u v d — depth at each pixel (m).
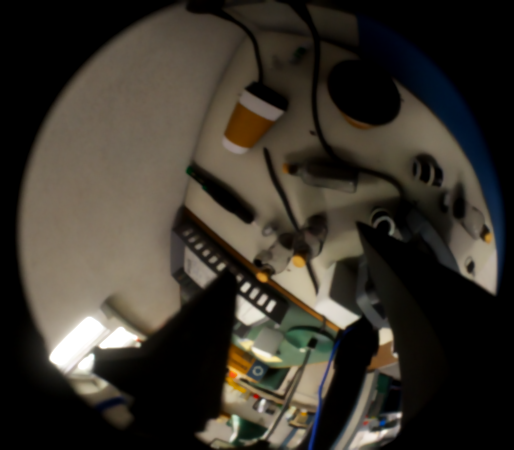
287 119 0.198
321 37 0.098
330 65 0.121
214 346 0.054
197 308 0.055
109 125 0.110
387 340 0.265
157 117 0.176
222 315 0.064
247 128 0.182
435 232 0.084
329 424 0.075
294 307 0.365
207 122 0.259
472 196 0.070
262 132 0.195
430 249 0.090
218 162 0.290
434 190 0.126
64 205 0.097
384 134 0.141
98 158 0.127
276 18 0.072
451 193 0.105
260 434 0.164
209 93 0.218
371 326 0.209
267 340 0.425
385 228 0.161
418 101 0.079
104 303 0.265
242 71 0.178
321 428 0.073
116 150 0.150
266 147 0.234
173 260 0.471
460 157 0.068
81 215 0.140
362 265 0.203
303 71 0.144
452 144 0.071
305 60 0.131
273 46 0.130
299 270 0.309
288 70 0.152
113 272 0.276
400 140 0.131
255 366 0.692
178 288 0.746
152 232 0.355
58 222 0.092
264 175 0.259
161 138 0.216
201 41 0.099
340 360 0.162
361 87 0.068
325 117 0.172
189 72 0.147
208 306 0.060
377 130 0.144
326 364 1.398
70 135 0.055
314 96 0.157
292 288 0.339
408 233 0.126
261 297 0.381
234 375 0.820
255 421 0.934
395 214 0.178
